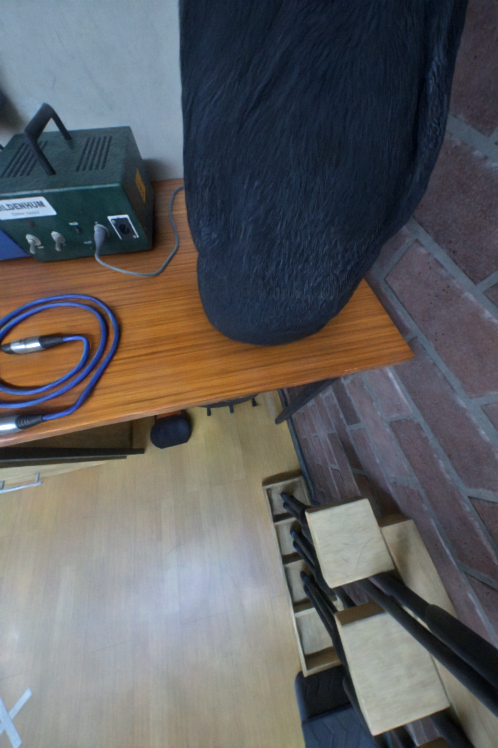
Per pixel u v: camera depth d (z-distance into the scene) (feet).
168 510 3.054
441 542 0.992
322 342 0.876
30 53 0.989
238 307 0.665
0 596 2.658
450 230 0.702
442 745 0.868
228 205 0.419
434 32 0.281
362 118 0.296
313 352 0.855
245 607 2.608
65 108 1.152
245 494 3.140
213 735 2.189
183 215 1.285
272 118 0.309
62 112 1.162
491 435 0.712
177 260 1.104
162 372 0.818
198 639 2.490
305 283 0.530
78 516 3.026
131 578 2.730
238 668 2.390
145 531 2.947
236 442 3.465
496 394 0.676
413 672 0.912
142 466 3.311
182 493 3.148
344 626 0.976
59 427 0.726
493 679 0.614
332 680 2.212
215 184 0.412
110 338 0.888
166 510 3.054
